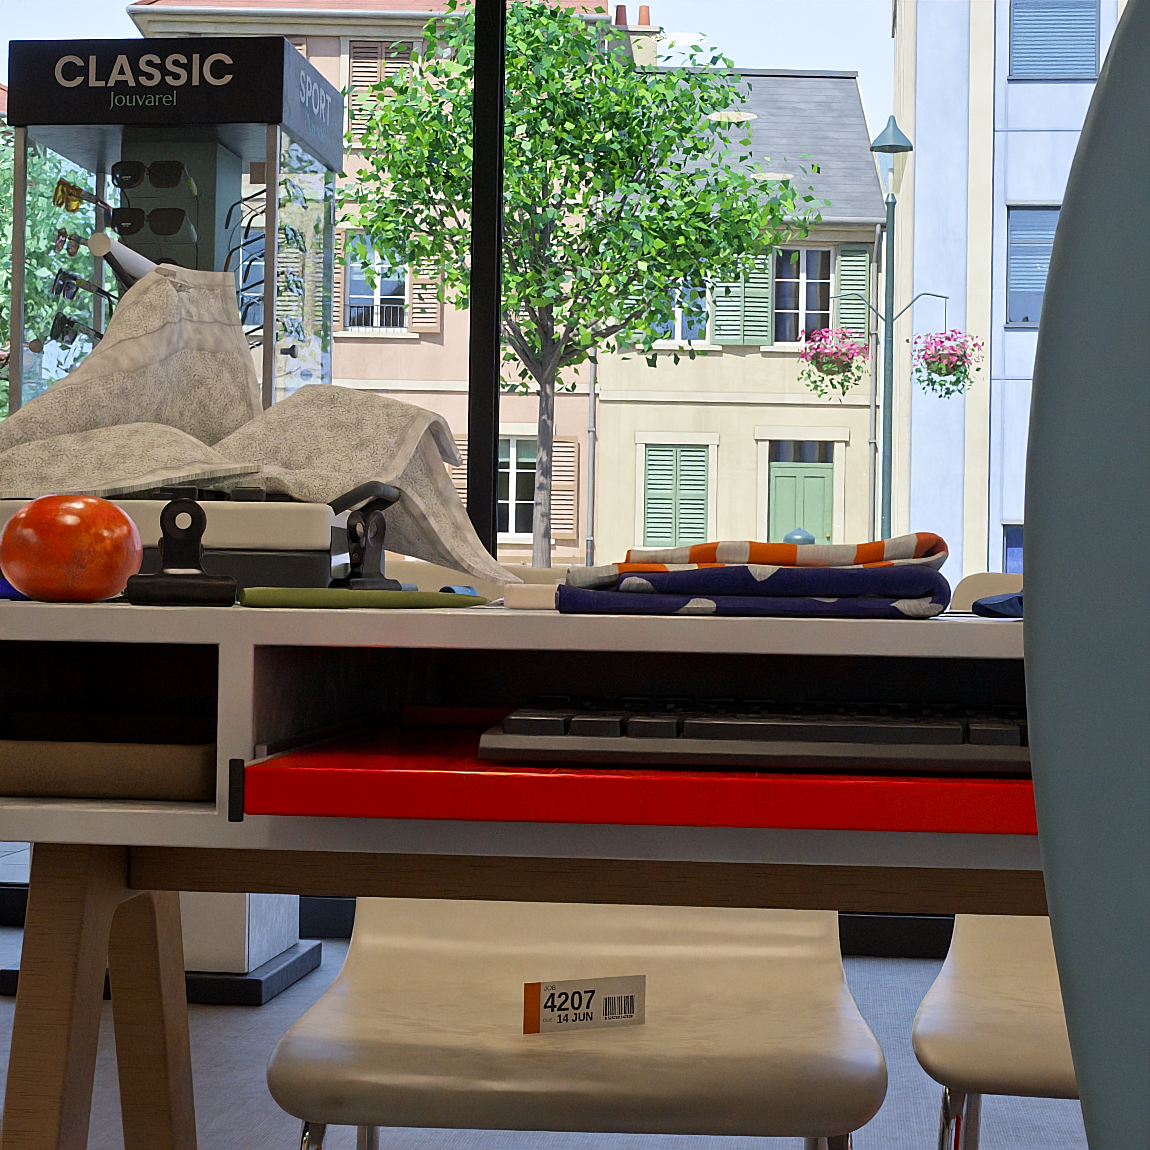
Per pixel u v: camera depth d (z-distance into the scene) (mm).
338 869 1317
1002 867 1011
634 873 1301
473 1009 1758
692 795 952
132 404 1443
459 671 1603
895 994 4553
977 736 979
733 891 1296
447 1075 1526
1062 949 362
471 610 1166
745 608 1040
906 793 943
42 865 1258
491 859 1309
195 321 1496
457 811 961
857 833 1017
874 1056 1571
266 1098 3525
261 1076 3685
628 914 1892
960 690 1570
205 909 4360
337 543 1308
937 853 1013
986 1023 1706
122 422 1440
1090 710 355
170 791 1093
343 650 1247
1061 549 350
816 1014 1732
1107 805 358
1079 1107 3552
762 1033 1668
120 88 4343
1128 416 347
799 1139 3316
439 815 962
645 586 1048
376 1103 1502
